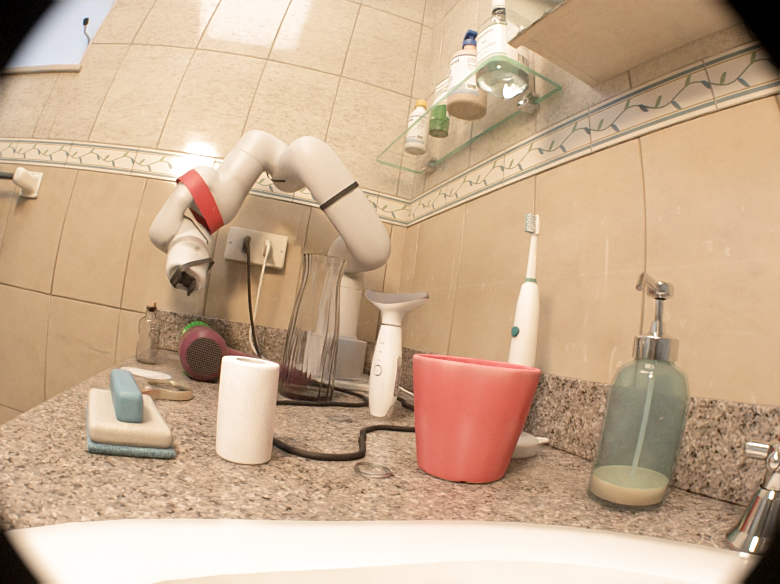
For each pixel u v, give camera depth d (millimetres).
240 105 868
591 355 433
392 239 1007
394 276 1007
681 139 327
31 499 116
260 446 275
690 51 295
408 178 1027
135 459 218
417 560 159
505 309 606
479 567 162
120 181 761
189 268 577
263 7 879
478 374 290
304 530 170
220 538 143
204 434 314
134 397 231
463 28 871
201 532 143
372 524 191
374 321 986
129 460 213
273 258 871
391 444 397
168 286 810
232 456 266
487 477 299
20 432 175
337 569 145
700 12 236
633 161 397
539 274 544
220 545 137
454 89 586
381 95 1004
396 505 243
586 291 456
